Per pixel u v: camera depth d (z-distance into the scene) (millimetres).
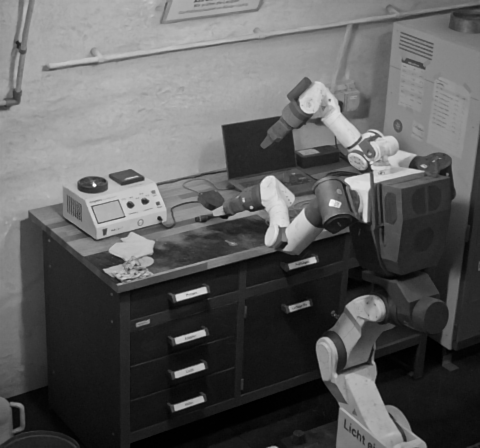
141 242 4045
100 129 4406
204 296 4063
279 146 4708
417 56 4744
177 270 3915
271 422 4587
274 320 4303
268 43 4606
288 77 4804
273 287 4236
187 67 4452
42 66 4072
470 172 4624
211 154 4790
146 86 4406
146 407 4101
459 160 4662
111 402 4087
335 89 4947
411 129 4867
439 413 4688
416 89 4789
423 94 4760
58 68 4117
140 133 4532
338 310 4481
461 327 4884
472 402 4770
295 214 4370
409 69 4800
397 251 3541
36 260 4530
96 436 4266
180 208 4383
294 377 4480
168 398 4145
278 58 4704
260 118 4851
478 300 4880
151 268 3914
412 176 3610
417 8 4993
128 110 4433
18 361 4644
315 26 4612
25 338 4629
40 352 4690
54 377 4500
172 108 4540
